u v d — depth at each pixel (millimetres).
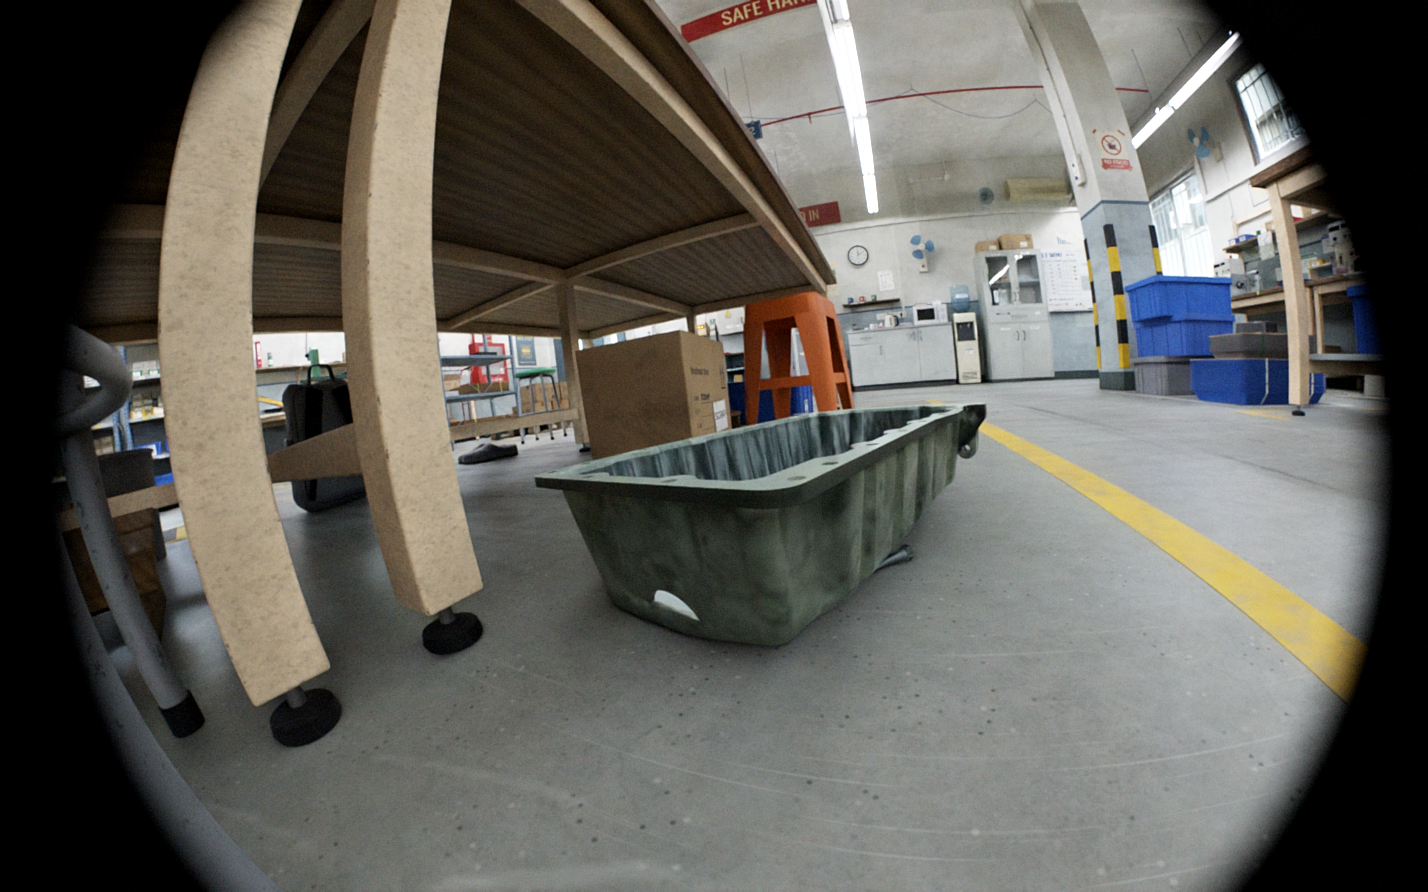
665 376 797
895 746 148
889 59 2899
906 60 2884
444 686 210
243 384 131
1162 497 335
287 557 151
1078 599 215
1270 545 180
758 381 1447
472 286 1425
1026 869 79
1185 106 2066
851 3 1977
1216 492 305
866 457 204
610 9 379
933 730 151
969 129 3993
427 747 158
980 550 318
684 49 484
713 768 152
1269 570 157
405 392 223
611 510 242
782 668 216
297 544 576
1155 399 1304
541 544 484
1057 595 226
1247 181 1699
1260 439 459
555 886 97
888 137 4390
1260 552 179
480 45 382
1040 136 3841
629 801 136
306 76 261
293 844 84
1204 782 73
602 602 320
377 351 204
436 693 203
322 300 1073
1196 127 1907
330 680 202
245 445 134
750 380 1461
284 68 255
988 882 80
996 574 274
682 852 112
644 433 833
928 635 221
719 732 173
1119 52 1972
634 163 828
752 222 1193
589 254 1374
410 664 231
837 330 1494
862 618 254
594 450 874
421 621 295
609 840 117
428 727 173
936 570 300
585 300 1993
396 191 200
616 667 231
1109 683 141
